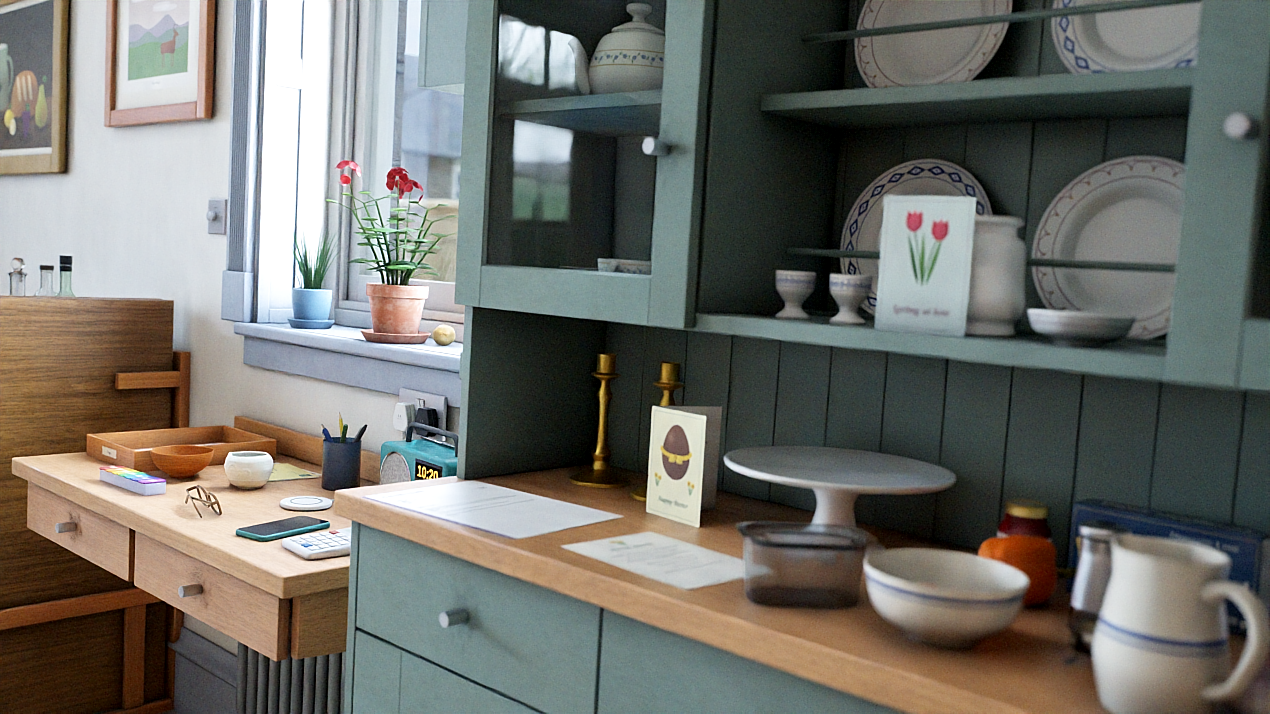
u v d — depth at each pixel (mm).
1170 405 1315
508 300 1629
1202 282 1000
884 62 1518
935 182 1496
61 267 2960
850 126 1569
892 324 1275
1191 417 1300
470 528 1436
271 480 2339
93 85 3355
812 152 1564
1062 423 1401
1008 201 1442
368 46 2789
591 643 1300
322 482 2300
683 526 1517
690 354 1804
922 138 1522
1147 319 1287
